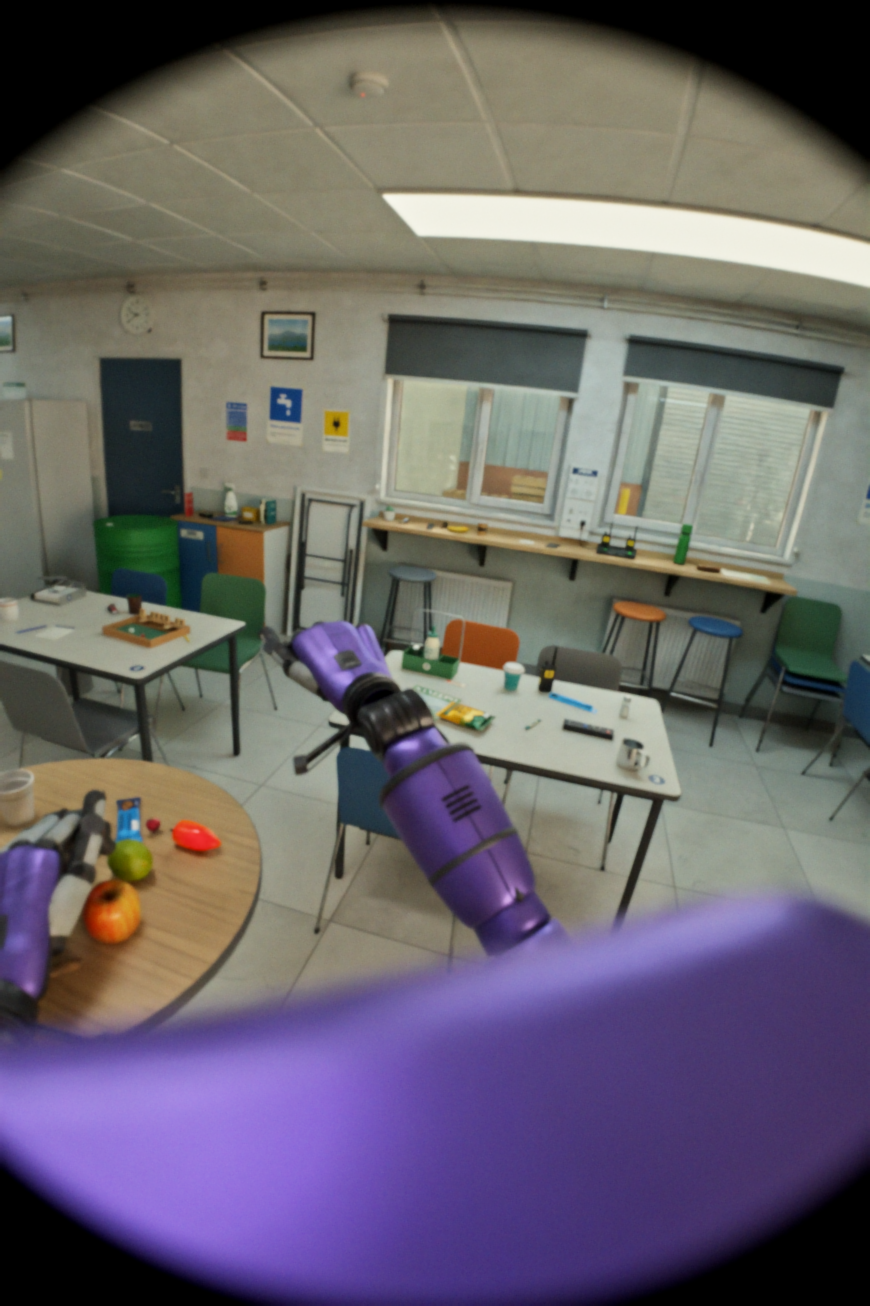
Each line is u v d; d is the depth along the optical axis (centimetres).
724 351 334.9
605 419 372.5
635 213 216.1
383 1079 6.1
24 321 447.3
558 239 262.7
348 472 428.0
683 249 248.3
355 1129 5.6
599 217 226.9
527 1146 5.5
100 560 392.7
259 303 398.5
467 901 65.1
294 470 437.7
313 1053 6.4
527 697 233.5
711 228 216.7
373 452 418.1
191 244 324.3
